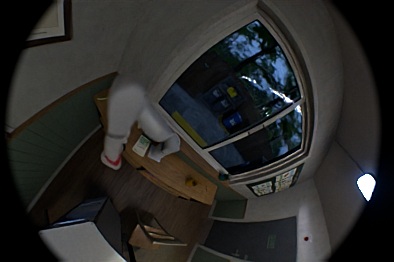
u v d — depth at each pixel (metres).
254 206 0.958
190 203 1.399
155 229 0.461
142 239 0.264
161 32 0.272
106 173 0.705
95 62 0.218
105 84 0.506
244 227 0.666
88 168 0.488
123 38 0.259
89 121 0.547
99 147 0.770
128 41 0.318
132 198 0.803
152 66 0.437
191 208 1.338
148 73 0.475
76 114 0.285
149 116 0.262
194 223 1.125
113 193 0.628
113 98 0.103
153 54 0.381
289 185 0.594
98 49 0.158
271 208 0.638
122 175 0.894
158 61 0.407
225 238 0.629
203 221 1.263
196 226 1.090
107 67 0.376
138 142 0.631
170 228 0.807
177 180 0.738
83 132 0.488
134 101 0.135
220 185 1.030
